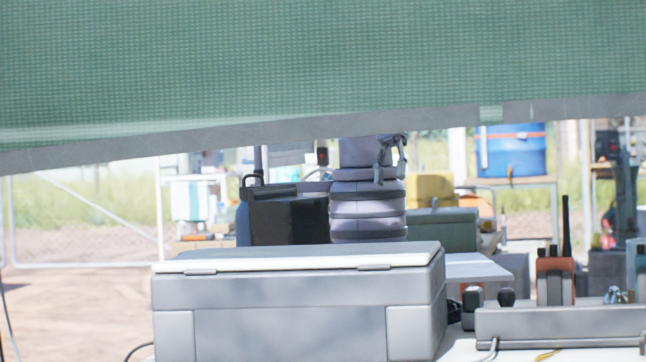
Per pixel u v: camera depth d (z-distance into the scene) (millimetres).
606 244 9191
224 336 1947
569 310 1967
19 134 1854
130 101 1835
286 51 1787
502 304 2138
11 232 11351
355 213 2965
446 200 6352
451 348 2043
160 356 1962
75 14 1837
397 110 1763
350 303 1917
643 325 1945
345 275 1917
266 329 1937
